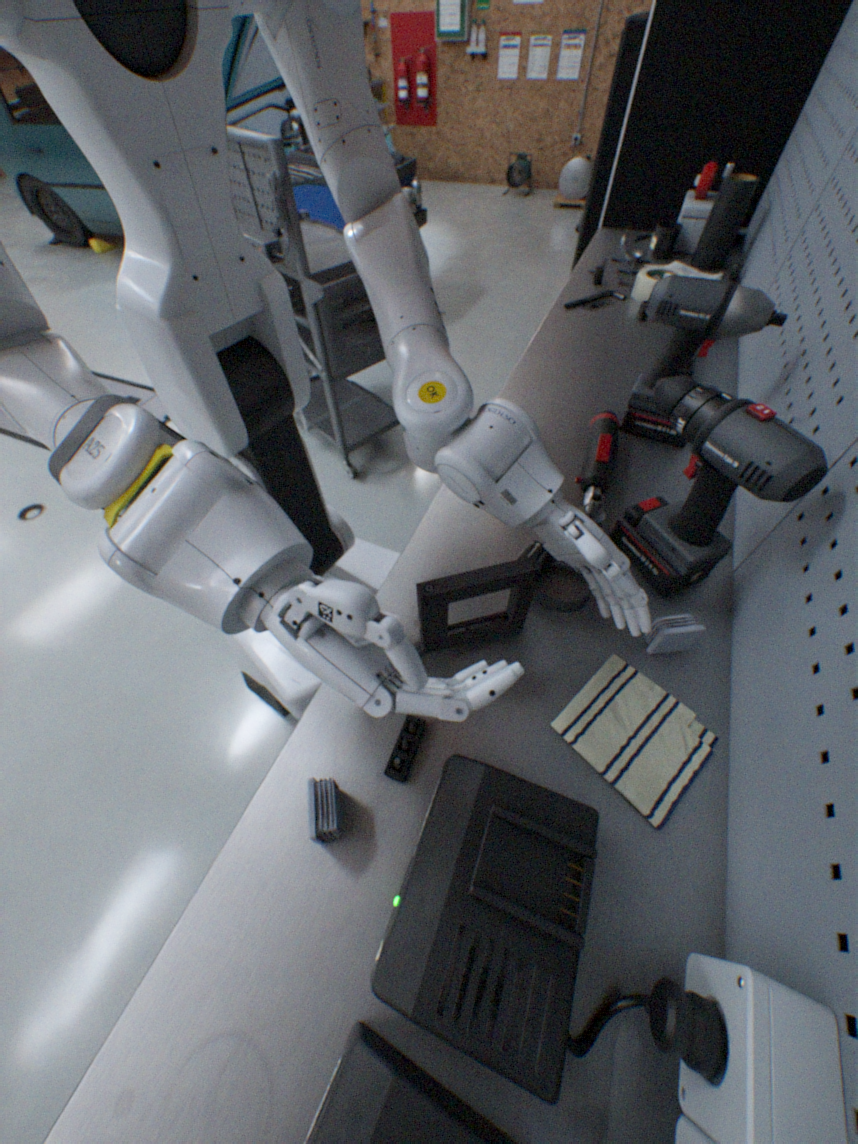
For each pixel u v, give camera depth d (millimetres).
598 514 615
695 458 487
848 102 777
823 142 846
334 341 1641
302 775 449
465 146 5198
